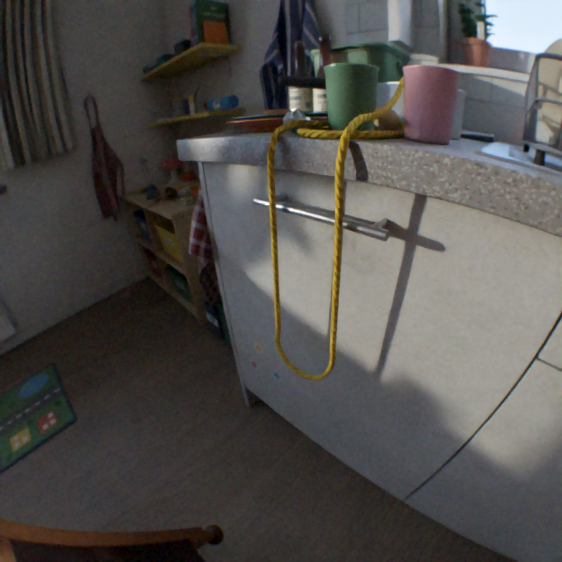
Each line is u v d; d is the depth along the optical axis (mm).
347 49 505
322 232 380
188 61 1050
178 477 742
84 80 1059
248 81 1029
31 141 951
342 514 634
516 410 259
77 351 1218
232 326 737
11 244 1083
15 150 896
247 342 714
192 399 1010
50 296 1337
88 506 608
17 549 139
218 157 404
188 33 1114
